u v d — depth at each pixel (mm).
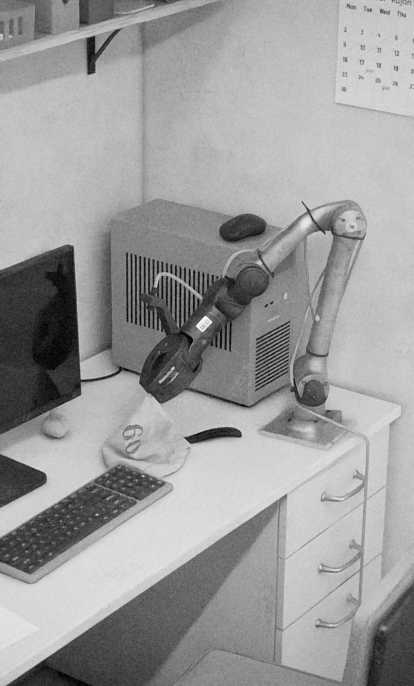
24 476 3394
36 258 3325
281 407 3736
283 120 3720
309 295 3660
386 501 3879
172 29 3816
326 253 3763
